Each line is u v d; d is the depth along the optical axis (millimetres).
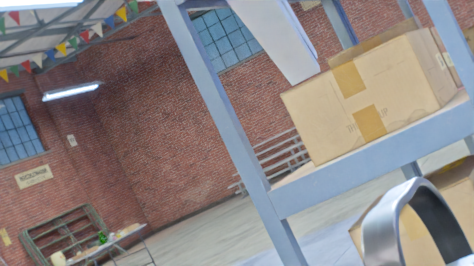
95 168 25613
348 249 8089
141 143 26567
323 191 1847
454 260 542
